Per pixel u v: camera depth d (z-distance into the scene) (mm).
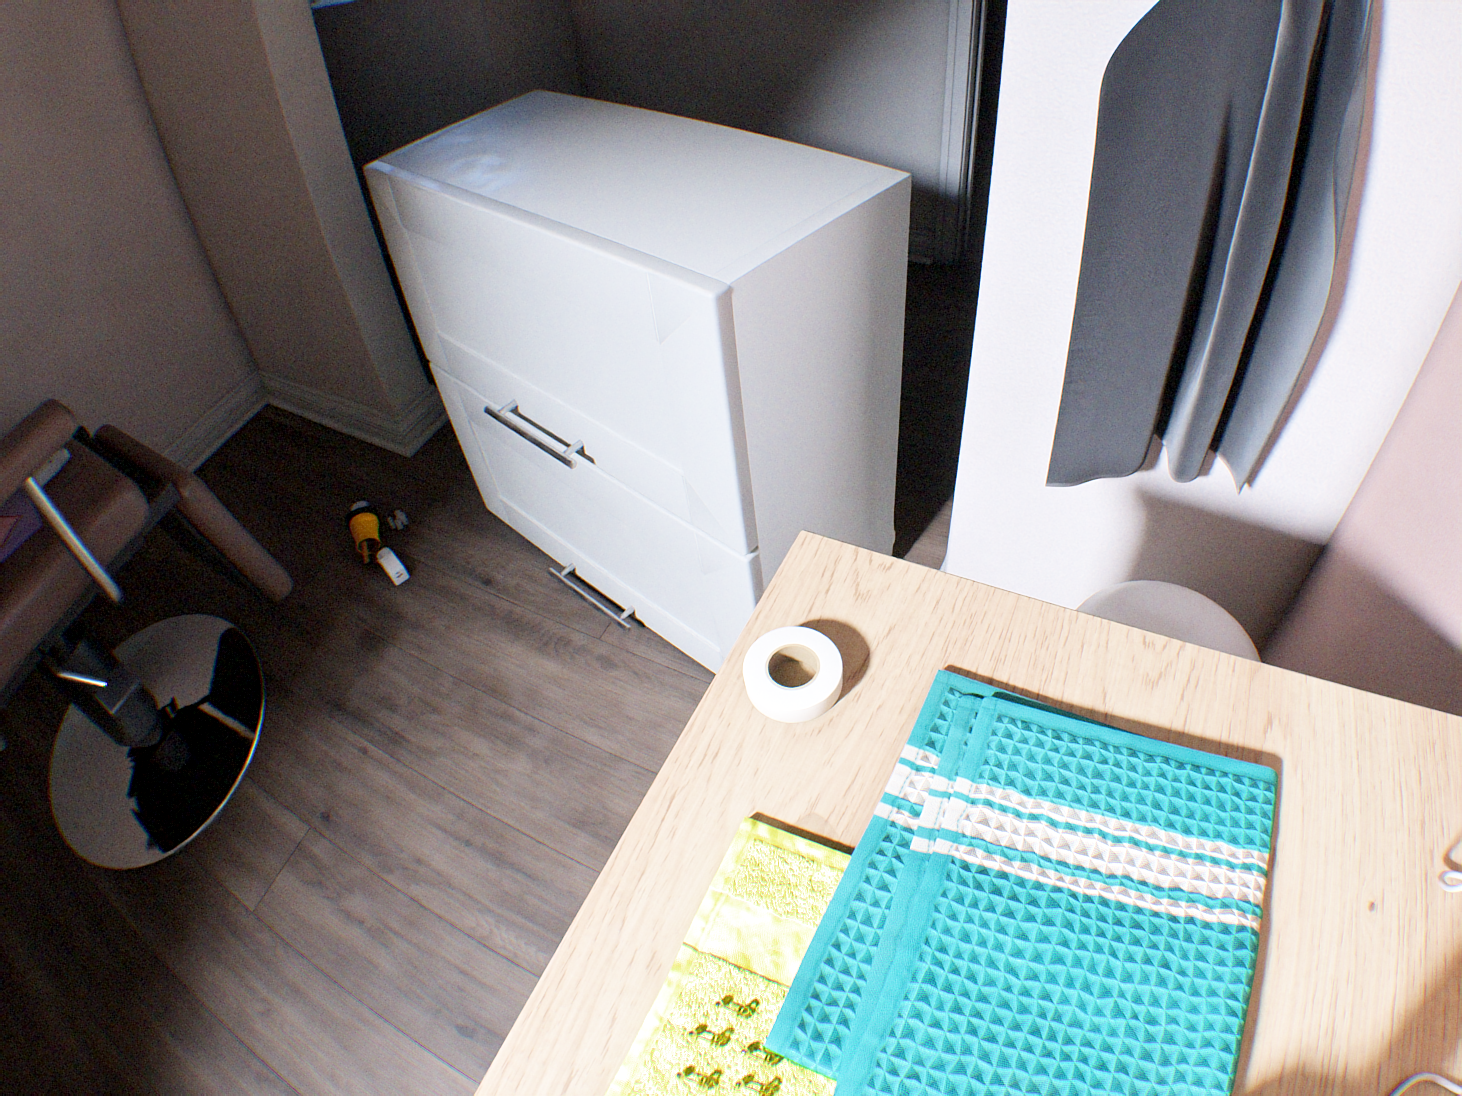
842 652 429
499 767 1192
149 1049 762
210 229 1477
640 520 1139
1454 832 338
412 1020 892
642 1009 295
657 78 2185
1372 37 581
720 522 997
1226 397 823
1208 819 345
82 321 1280
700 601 1197
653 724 1263
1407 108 609
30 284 1126
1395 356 780
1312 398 859
